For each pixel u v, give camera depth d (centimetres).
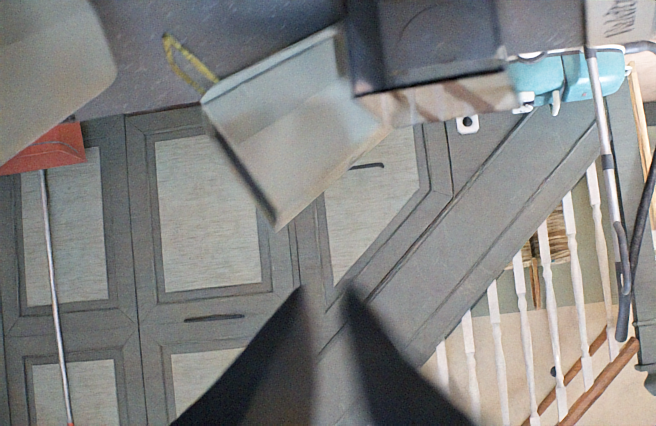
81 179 345.0
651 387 298.3
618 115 310.4
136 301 334.9
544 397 409.6
